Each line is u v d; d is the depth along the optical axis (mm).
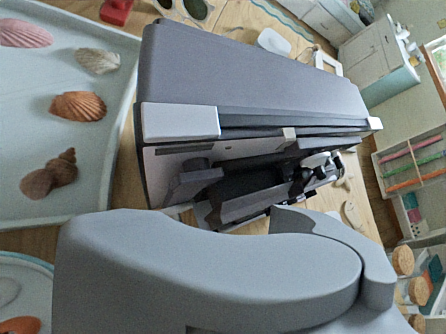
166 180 76
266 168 171
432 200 1769
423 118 1924
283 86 155
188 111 60
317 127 179
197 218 143
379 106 2135
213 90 84
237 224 188
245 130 100
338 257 54
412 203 1656
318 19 1546
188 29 72
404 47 1892
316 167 180
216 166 102
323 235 68
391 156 1806
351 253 60
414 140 1825
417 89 2000
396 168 1944
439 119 1865
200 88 75
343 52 1936
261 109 118
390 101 2093
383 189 1776
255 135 108
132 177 87
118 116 76
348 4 1673
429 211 1762
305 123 160
